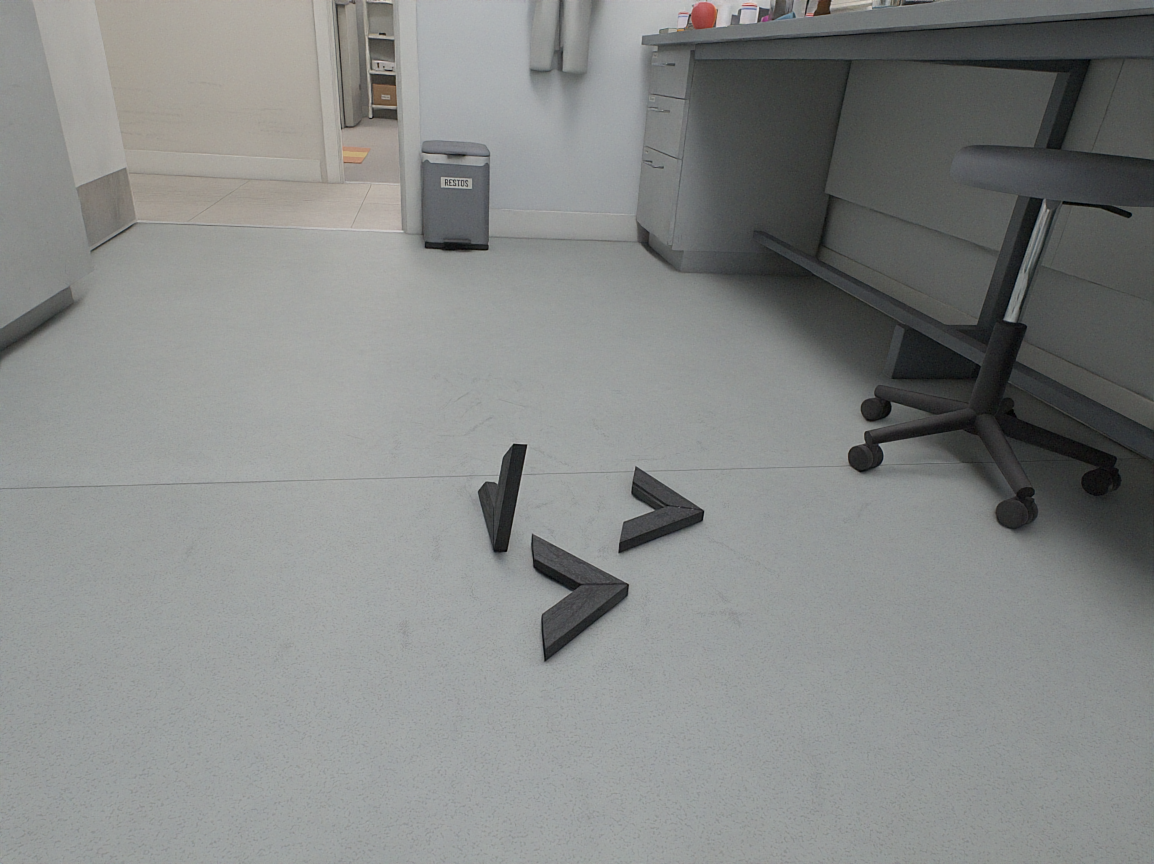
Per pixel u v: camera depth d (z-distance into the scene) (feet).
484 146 9.014
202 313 6.335
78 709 2.556
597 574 3.313
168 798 2.280
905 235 7.549
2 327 5.313
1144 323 5.042
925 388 5.925
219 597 3.113
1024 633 3.270
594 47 9.224
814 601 3.366
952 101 6.570
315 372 5.353
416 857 2.163
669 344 6.468
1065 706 2.892
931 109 6.845
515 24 8.963
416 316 6.677
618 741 2.584
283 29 11.969
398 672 2.802
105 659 2.766
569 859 2.189
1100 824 2.431
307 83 12.354
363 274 7.820
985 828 2.384
